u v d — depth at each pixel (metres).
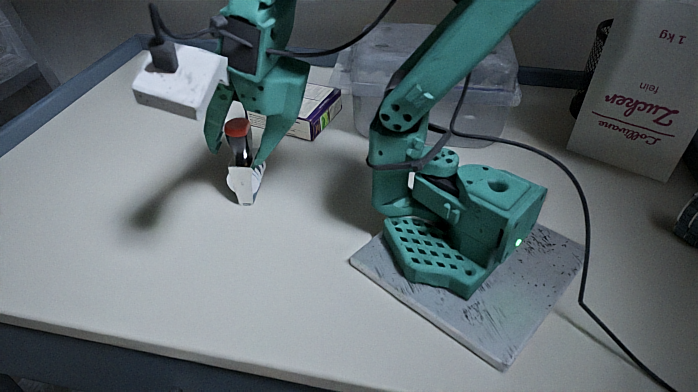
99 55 0.763
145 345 0.320
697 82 0.357
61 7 0.720
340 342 0.314
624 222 0.402
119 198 0.428
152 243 0.384
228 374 0.327
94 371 0.374
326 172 0.456
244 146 0.380
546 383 0.292
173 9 0.683
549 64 0.621
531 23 0.592
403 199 0.360
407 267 0.334
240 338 0.316
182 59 0.248
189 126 0.521
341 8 0.630
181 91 0.239
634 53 0.372
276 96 0.322
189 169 0.461
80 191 0.436
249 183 0.399
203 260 0.370
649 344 0.312
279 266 0.365
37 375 0.407
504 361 0.292
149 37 0.662
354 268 0.363
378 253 0.361
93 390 0.403
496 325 0.312
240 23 0.273
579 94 0.554
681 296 0.342
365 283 0.352
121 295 0.344
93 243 0.385
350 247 0.380
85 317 0.330
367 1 0.617
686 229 0.375
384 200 0.354
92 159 0.474
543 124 0.522
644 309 0.333
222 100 0.326
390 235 0.355
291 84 0.318
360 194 0.431
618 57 0.381
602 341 0.314
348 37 0.655
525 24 0.595
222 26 0.270
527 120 0.529
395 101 0.280
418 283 0.339
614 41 0.383
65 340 0.347
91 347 0.345
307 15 0.647
